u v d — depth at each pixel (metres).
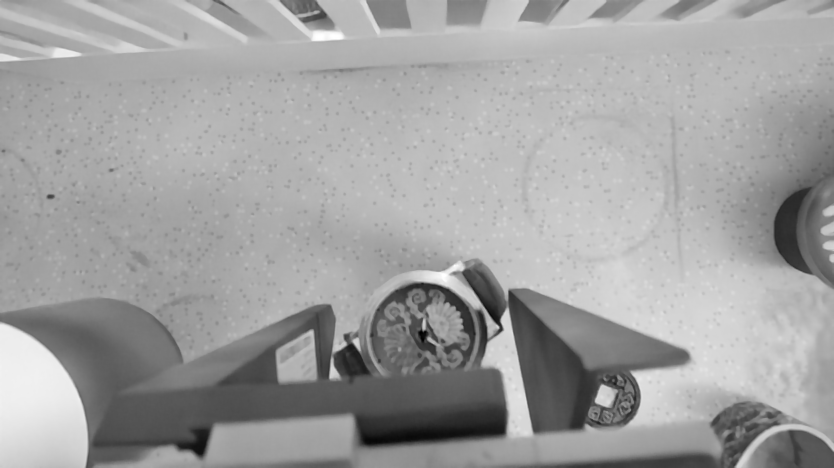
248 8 0.136
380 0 0.213
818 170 0.216
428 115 0.217
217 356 0.112
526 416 0.215
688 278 0.215
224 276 0.216
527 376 0.152
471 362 0.164
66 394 0.140
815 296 0.215
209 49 0.175
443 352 0.166
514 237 0.216
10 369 0.129
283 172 0.217
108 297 0.216
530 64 0.217
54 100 0.218
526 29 0.172
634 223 0.216
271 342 0.121
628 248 0.216
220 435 0.076
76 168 0.217
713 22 0.173
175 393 0.088
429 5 0.142
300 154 0.217
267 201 0.217
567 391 0.099
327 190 0.216
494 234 0.216
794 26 0.183
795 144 0.216
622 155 0.216
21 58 0.172
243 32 0.213
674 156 0.216
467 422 0.080
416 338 0.166
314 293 0.216
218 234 0.217
